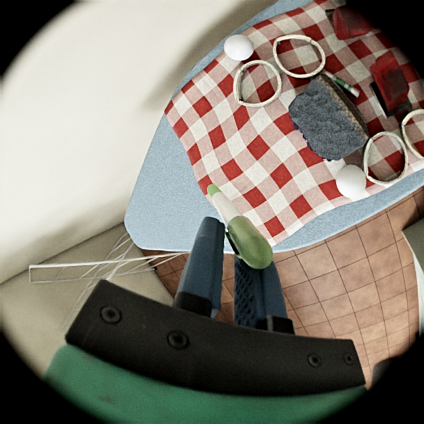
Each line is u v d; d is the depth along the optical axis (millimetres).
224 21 319
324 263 1165
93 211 1046
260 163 325
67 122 356
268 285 76
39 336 939
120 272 1703
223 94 317
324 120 229
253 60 276
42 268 1212
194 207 411
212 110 335
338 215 288
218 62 302
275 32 242
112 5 172
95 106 374
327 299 1209
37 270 1173
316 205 300
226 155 348
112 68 304
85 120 393
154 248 506
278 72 262
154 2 205
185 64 415
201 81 326
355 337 1154
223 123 334
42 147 360
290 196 317
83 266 1482
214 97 326
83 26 179
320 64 232
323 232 306
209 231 97
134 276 1783
